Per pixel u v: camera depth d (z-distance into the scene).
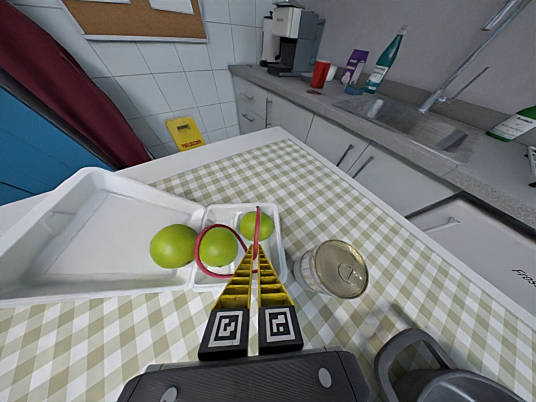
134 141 0.601
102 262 0.139
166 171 0.359
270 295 0.095
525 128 0.379
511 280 0.301
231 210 0.273
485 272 0.333
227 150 0.435
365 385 0.053
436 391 0.155
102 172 0.155
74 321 0.172
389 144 0.366
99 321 0.174
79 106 0.429
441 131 0.490
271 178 0.369
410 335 0.154
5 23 0.282
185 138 0.971
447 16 0.432
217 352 0.062
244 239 0.261
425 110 0.516
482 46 0.365
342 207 0.328
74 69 0.361
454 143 0.451
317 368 0.054
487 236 0.302
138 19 0.530
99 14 0.474
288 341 0.068
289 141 0.495
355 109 0.551
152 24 0.559
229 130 1.197
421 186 0.368
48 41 0.322
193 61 0.732
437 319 0.205
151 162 0.377
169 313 0.187
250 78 0.716
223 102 0.991
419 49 0.513
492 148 0.376
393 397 0.124
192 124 0.940
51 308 0.177
